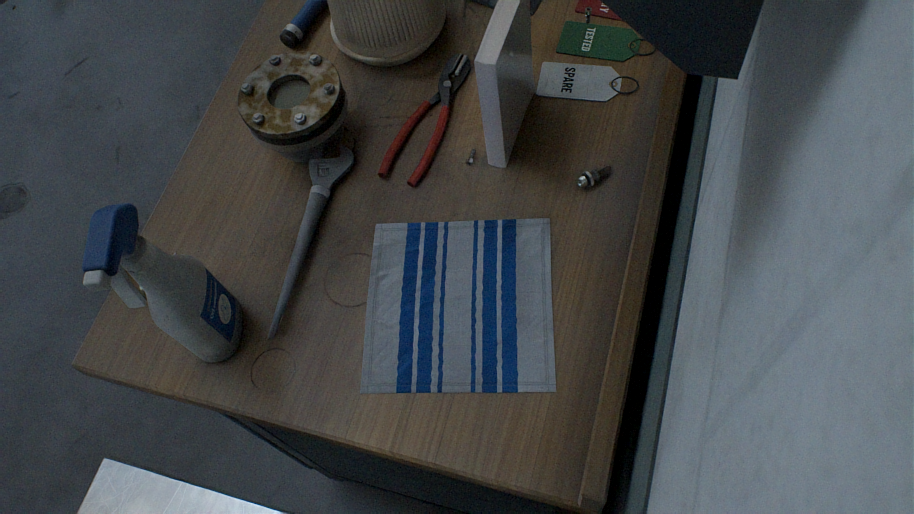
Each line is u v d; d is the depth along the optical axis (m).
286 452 1.404
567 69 0.964
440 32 1.029
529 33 0.857
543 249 0.847
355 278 0.863
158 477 0.885
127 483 0.887
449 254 0.860
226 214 0.931
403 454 0.759
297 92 0.942
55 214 2.119
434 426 0.769
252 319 0.856
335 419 0.786
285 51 1.051
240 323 0.846
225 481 1.688
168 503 0.869
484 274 0.842
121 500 0.878
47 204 2.140
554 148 0.912
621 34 0.980
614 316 0.799
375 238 0.883
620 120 0.919
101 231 0.626
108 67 2.373
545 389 0.770
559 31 1.001
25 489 1.742
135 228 0.663
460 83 0.974
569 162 0.900
